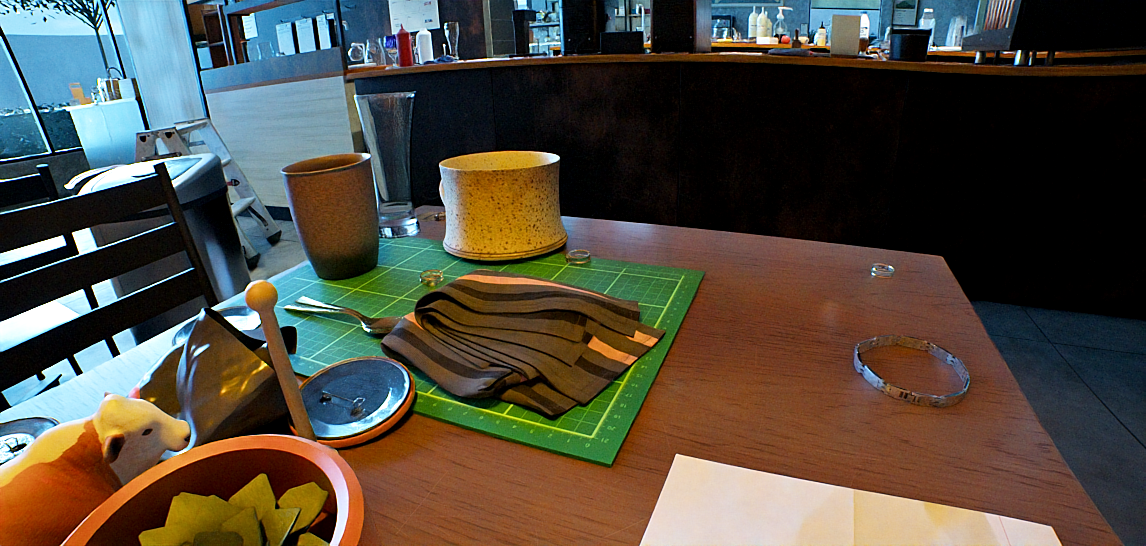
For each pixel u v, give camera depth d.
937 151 1.729
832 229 2.016
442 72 2.461
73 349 0.640
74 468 0.153
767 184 2.061
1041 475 0.205
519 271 0.458
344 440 0.258
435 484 0.237
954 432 0.238
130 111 3.746
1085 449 1.101
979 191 1.713
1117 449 1.092
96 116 4.017
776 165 2.015
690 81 2.024
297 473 0.155
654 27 2.146
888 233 1.923
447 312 0.343
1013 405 0.250
